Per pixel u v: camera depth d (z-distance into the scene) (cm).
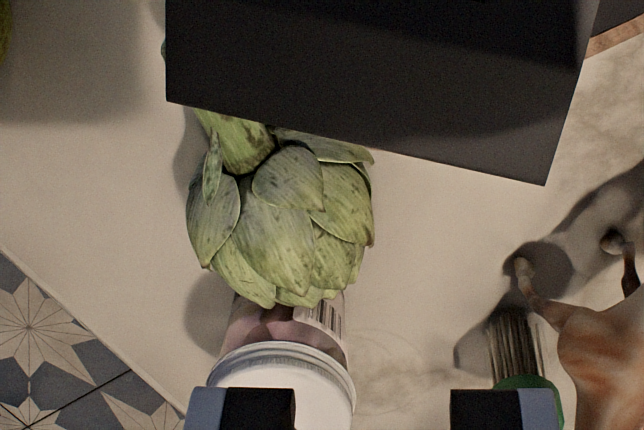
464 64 30.9
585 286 61.9
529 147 32.3
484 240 60.2
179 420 175.0
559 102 31.0
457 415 15.7
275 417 15.7
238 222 49.8
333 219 50.0
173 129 56.6
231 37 32.0
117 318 64.1
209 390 16.2
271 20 31.3
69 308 63.7
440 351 64.9
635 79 54.3
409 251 60.7
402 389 66.8
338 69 31.9
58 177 58.5
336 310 58.3
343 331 58.0
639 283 55.6
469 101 31.7
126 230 60.4
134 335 64.8
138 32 53.4
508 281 61.8
